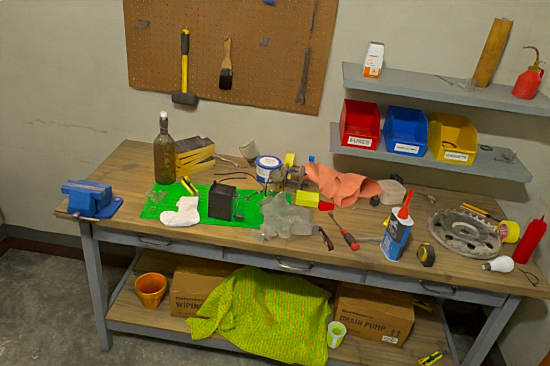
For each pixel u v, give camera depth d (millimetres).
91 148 2074
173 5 1646
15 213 2368
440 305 2197
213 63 1748
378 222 1655
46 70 1883
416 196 1861
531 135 1769
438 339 1984
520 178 1611
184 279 1902
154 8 1660
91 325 2120
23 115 2022
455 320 2387
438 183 1942
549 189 1856
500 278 1448
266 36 1665
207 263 2008
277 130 1900
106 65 1836
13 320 2094
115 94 1904
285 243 1480
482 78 1575
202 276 1931
